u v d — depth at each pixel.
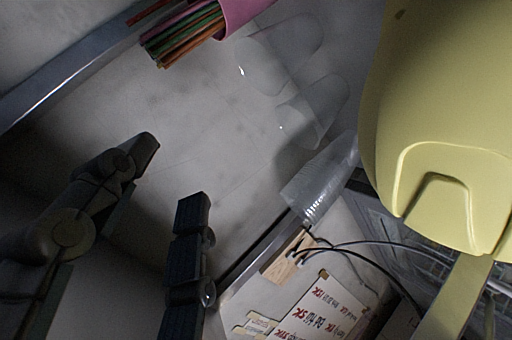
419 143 0.084
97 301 0.182
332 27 0.219
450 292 0.160
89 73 0.211
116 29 0.202
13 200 0.183
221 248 0.373
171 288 0.085
